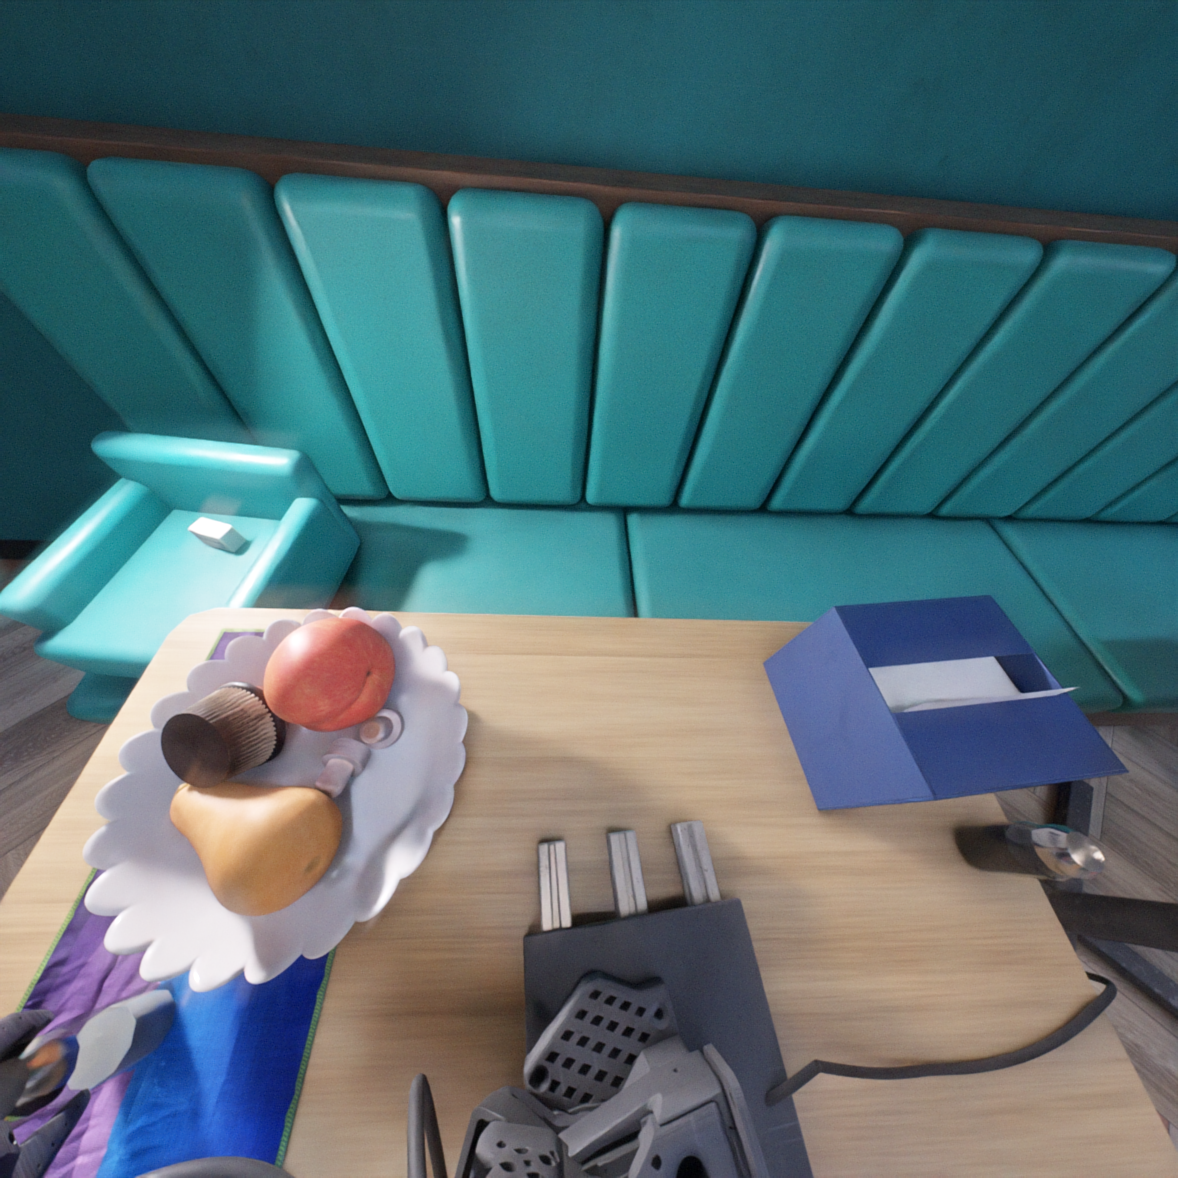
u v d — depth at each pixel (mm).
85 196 457
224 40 444
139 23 433
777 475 800
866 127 513
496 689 362
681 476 803
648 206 486
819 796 323
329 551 661
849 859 308
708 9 436
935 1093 244
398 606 719
